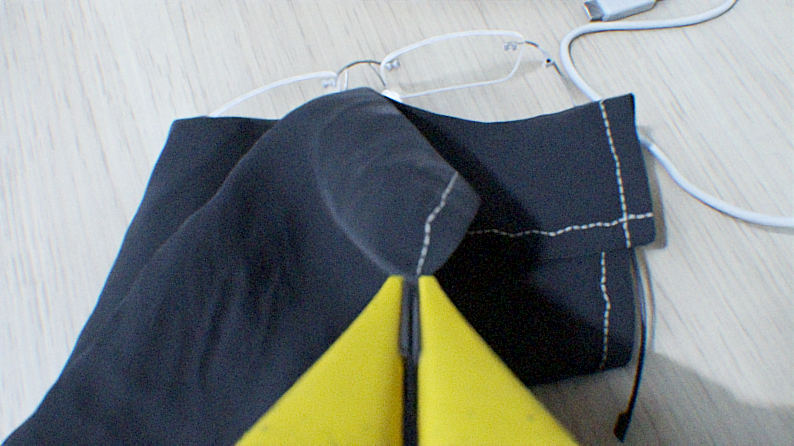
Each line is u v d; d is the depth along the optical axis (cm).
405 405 11.0
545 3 26.1
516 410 8.6
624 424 19.1
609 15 25.3
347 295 19.4
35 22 24.5
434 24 25.4
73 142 22.6
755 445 19.6
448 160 22.6
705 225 22.5
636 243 19.1
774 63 25.4
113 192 21.9
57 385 16.2
